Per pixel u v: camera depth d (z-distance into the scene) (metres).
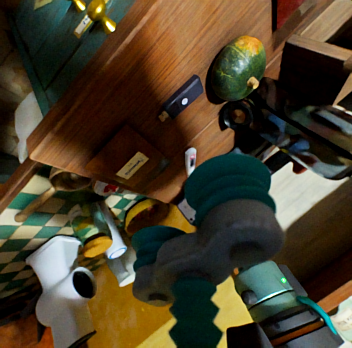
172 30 0.178
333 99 0.288
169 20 0.171
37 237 0.472
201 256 0.053
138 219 0.664
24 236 0.444
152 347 0.641
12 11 0.637
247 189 0.050
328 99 0.295
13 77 0.749
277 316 0.153
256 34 0.241
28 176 0.344
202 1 0.176
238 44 0.202
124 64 0.175
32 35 0.421
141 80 0.195
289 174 0.588
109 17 0.263
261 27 0.238
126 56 0.171
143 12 0.161
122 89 0.190
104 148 0.218
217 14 0.193
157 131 0.261
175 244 0.060
